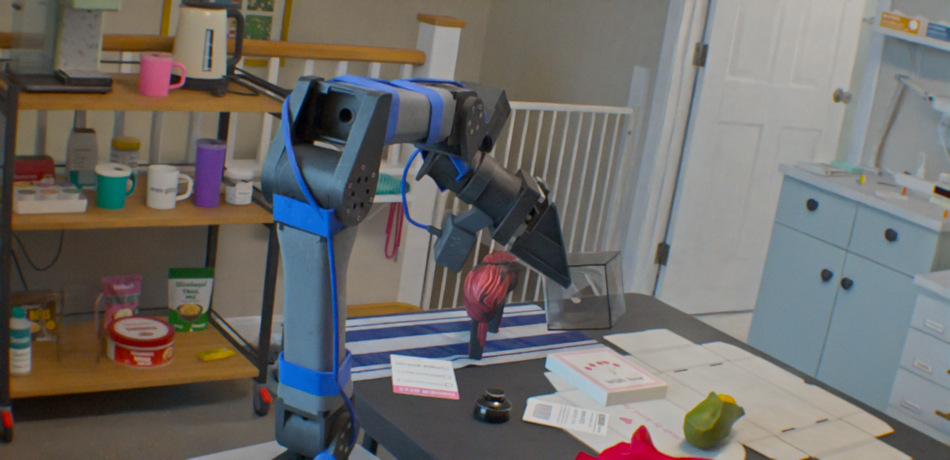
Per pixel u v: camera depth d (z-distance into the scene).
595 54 4.460
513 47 4.884
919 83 3.256
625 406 1.617
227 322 3.473
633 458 1.363
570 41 4.579
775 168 4.510
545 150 4.732
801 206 3.132
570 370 1.670
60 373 2.780
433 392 1.570
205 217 2.812
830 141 4.621
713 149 4.305
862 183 3.088
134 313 3.120
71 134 2.854
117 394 3.028
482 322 1.687
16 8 2.595
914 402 2.637
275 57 3.342
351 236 1.034
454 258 1.286
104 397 2.994
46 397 2.921
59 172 3.011
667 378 1.748
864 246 2.956
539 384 1.660
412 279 3.847
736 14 4.153
